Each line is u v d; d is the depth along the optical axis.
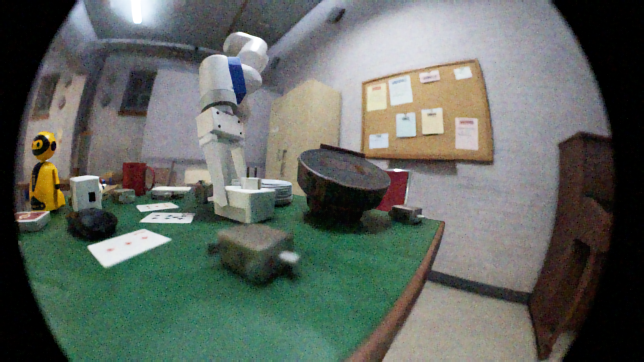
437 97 1.085
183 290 0.083
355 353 0.057
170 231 0.172
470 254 0.917
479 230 0.884
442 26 0.885
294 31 2.733
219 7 1.942
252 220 0.251
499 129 0.746
